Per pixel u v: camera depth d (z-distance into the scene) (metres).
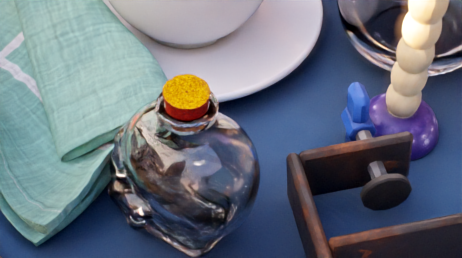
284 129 0.489
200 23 0.480
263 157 0.475
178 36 0.491
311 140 0.484
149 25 0.486
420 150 0.473
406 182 0.428
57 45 0.485
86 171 0.439
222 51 0.520
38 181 0.451
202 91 0.378
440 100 0.506
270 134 0.486
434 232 0.405
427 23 0.425
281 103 0.502
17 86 0.488
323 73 0.519
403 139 0.435
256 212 0.451
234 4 0.477
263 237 0.441
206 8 0.471
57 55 0.482
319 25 0.521
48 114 0.471
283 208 0.453
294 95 0.506
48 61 0.482
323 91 0.509
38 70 0.482
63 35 0.487
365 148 0.434
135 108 0.453
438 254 0.419
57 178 0.453
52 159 0.465
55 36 0.488
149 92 0.458
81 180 0.432
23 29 0.499
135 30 0.530
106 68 0.472
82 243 0.437
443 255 0.420
